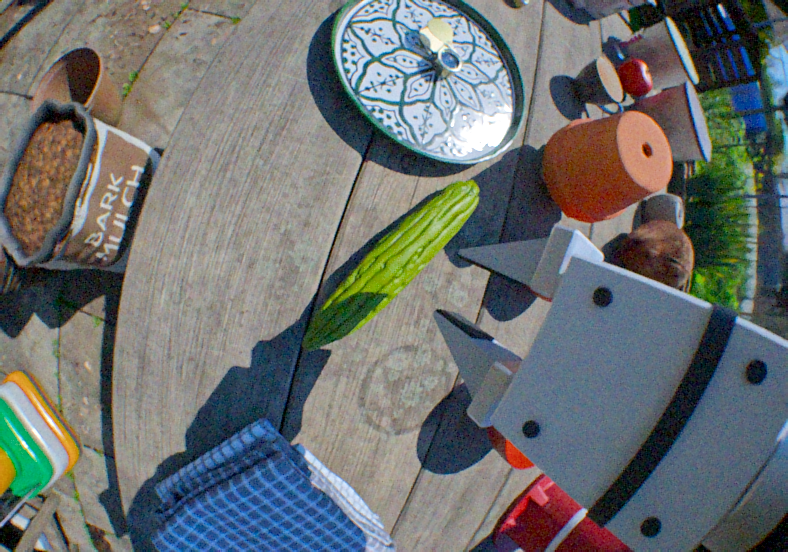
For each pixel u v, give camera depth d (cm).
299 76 19.2
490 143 25.2
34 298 54.1
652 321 6.0
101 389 67.8
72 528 50.9
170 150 16.2
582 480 6.2
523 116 25.3
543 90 29.0
